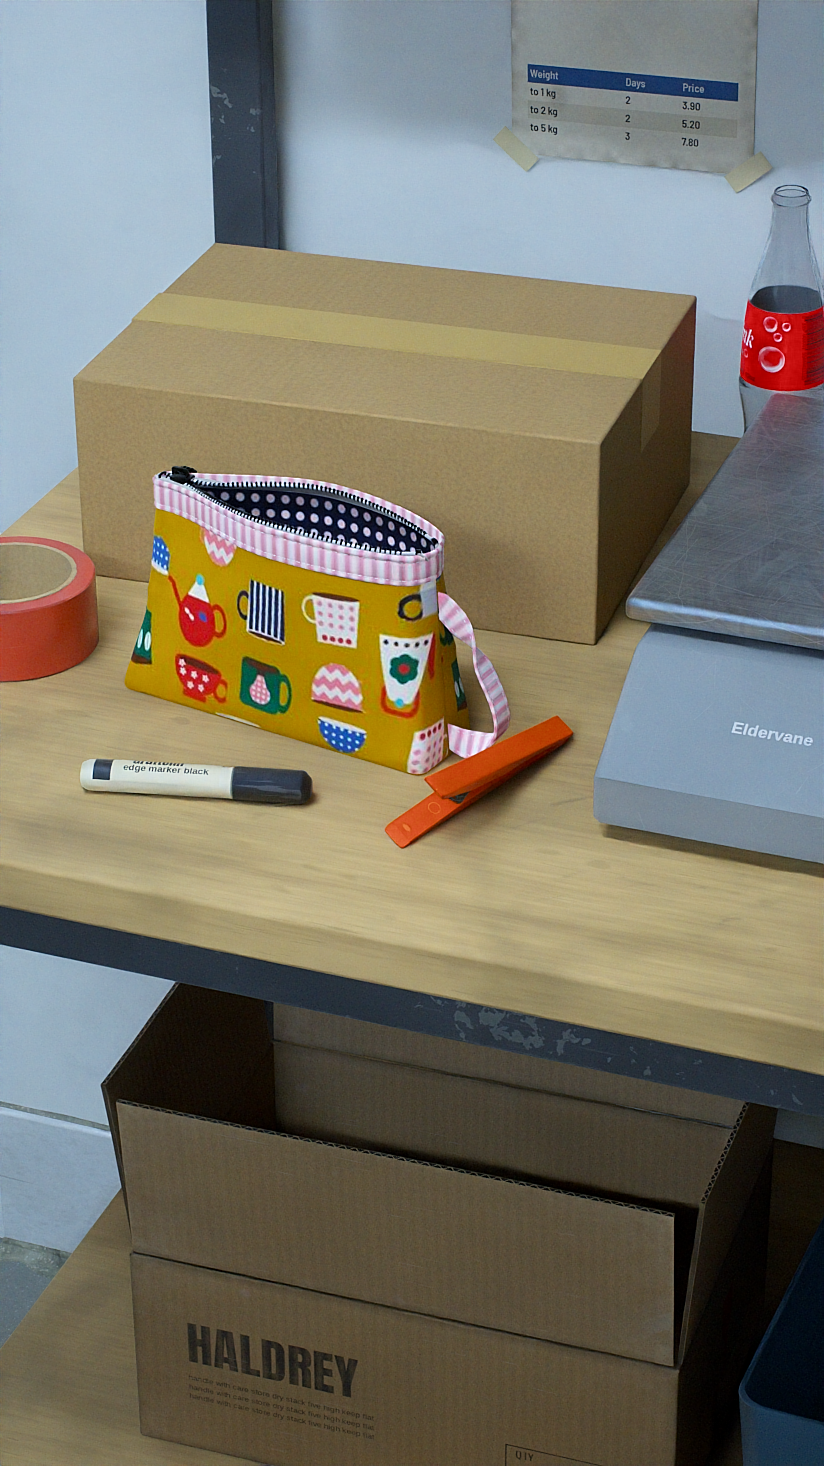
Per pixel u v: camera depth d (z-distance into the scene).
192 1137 2.016
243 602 1.835
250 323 2.058
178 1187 2.046
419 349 2.018
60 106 2.324
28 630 1.910
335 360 2.005
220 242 2.277
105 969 2.686
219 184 2.256
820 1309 2.107
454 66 2.200
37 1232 2.839
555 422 1.920
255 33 2.193
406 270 2.139
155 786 1.798
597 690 1.911
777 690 1.748
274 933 1.703
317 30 2.224
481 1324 2.025
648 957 1.659
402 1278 2.025
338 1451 2.117
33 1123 2.780
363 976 1.695
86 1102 2.763
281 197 2.294
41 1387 2.214
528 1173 2.284
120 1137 2.038
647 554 2.065
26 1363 2.236
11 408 2.460
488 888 1.719
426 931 1.682
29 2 2.294
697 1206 2.250
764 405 2.020
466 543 1.954
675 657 1.772
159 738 1.864
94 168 2.338
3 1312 2.785
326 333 2.043
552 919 1.692
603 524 1.933
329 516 1.856
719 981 1.640
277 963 1.757
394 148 2.244
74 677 1.930
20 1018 2.746
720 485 1.912
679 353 2.070
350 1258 2.030
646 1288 1.959
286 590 1.810
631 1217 1.929
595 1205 1.933
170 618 1.883
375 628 1.796
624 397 1.952
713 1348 2.095
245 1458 2.148
